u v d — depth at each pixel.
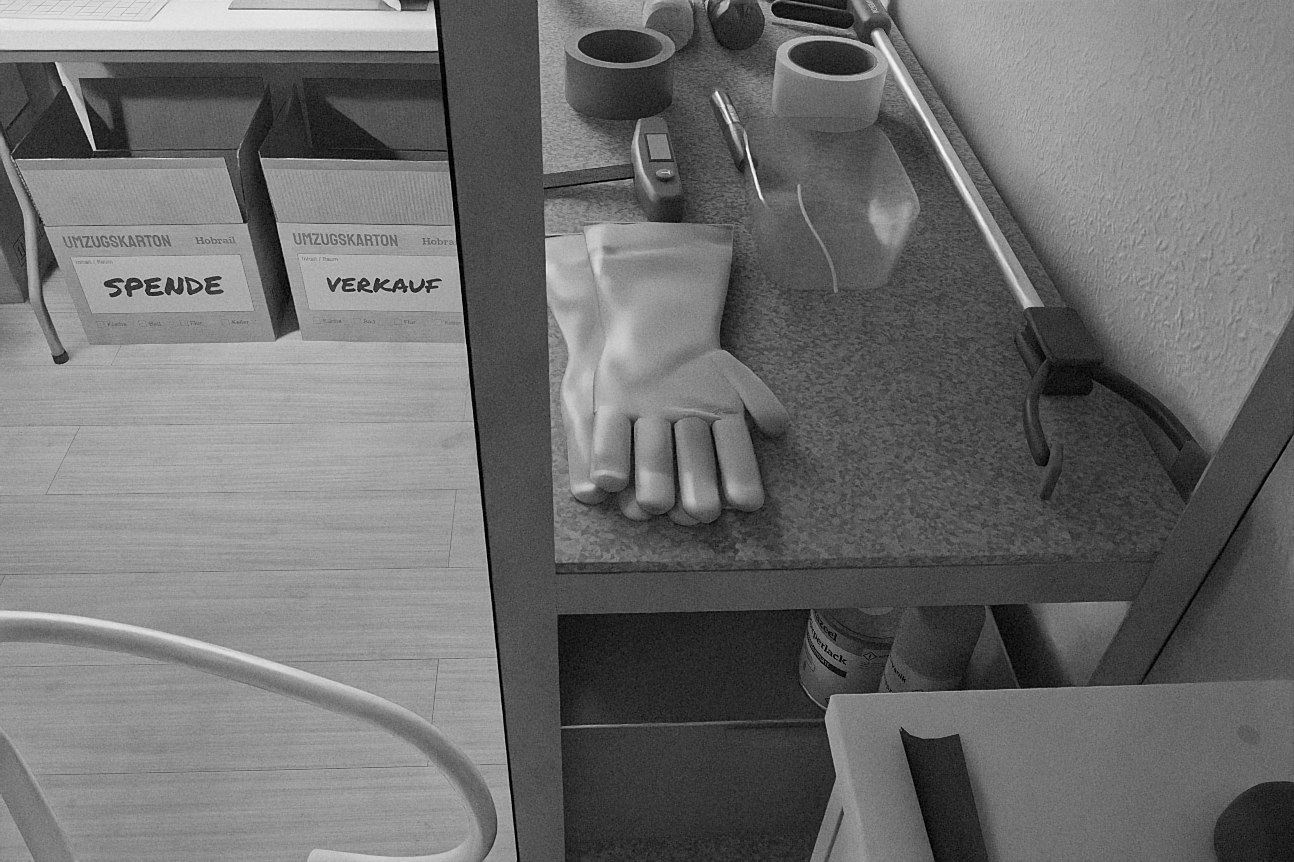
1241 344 0.585
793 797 0.824
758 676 0.976
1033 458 0.603
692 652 0.994
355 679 1.666
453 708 1.633
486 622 1.758
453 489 1.985
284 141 2.156
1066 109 0.790
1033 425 0.612
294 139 2.222
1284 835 0.388
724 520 0.580
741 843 0.859
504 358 0.456
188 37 1.727
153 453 2.029
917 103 0.936
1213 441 0.612
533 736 0.658
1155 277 0.672
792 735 0.747
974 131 0.973
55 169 1.972
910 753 0.443
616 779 0.791
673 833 0.853
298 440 2.070
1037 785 0.444
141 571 1.812
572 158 0.882
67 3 1.775
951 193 0.860
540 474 0.504
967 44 0.987
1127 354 0.708
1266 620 0.565
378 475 2.006
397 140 2.334
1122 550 0.573
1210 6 0.608
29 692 1.625
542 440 0.489
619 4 1.147
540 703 0.634
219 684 1.650
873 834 0.426
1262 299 0.566
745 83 1.005
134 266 2.146
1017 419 0.652
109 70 2.401
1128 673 0.647
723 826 0.850
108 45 1.728
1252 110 0.571
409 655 1.703
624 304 0.703
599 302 0.709
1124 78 0.706
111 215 2.060
